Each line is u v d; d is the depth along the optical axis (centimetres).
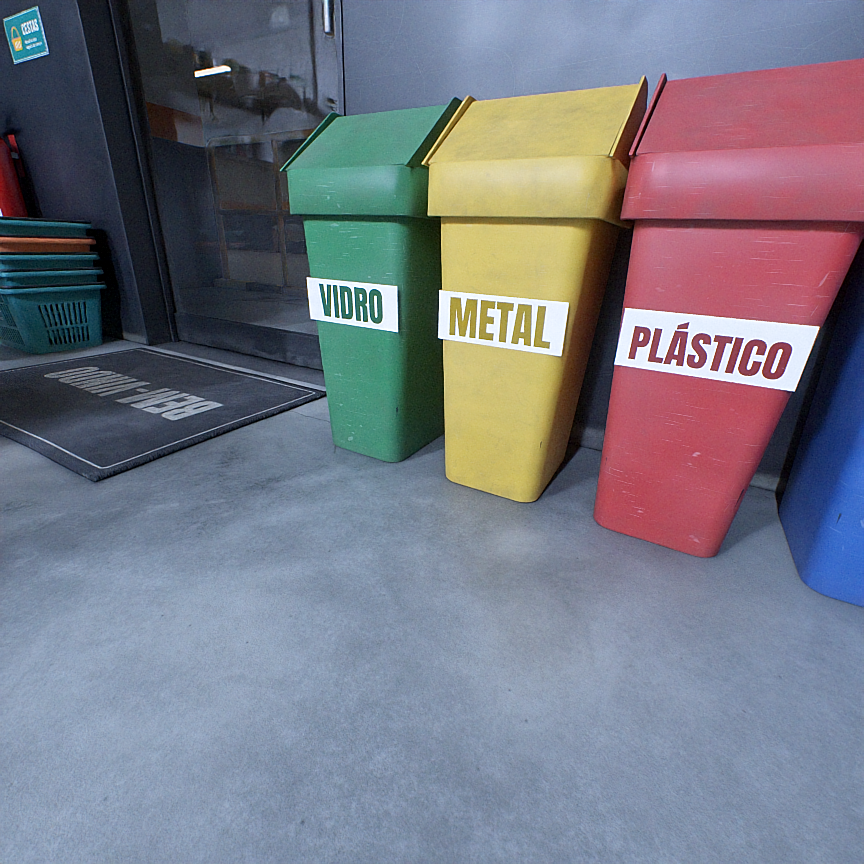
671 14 69.9
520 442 72.5
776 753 39.9
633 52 73.6
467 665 47.0
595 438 97.8
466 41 85.0
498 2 80.5
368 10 91.9
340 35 96.0
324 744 39.1
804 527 63.3
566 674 46.4
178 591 55.0
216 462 86.4
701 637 51.6
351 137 74.8
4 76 160.7
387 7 89.9
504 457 75.1
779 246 47.9
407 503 75.5
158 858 31.5
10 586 54.7
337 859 31.9
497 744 39.7
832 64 50.0
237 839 32.7
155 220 161.6
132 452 86.9
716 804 36.0
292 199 75.3
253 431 100.7
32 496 73.0
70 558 59.7
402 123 72.2
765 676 47.2
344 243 74.9
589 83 77.8
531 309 63.6
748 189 46.3
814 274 47.3
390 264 72.0
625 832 34.0
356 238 73.3
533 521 72.1
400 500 76.3
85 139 149.9
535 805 35.4
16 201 170.9
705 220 50.2
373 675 45.5
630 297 57.5
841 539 55.5
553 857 32.5
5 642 47.3
